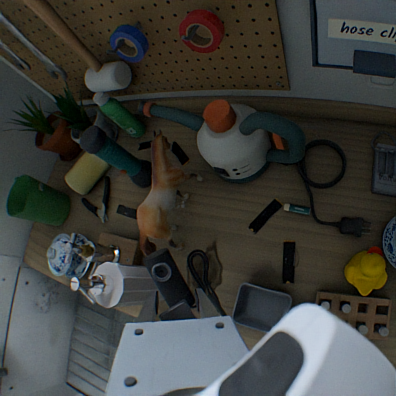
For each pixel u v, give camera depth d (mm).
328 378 53
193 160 524
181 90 476
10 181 461
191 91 510
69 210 519
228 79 434
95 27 303
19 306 478
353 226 430
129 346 107
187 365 102
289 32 339
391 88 386
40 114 438
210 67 405
